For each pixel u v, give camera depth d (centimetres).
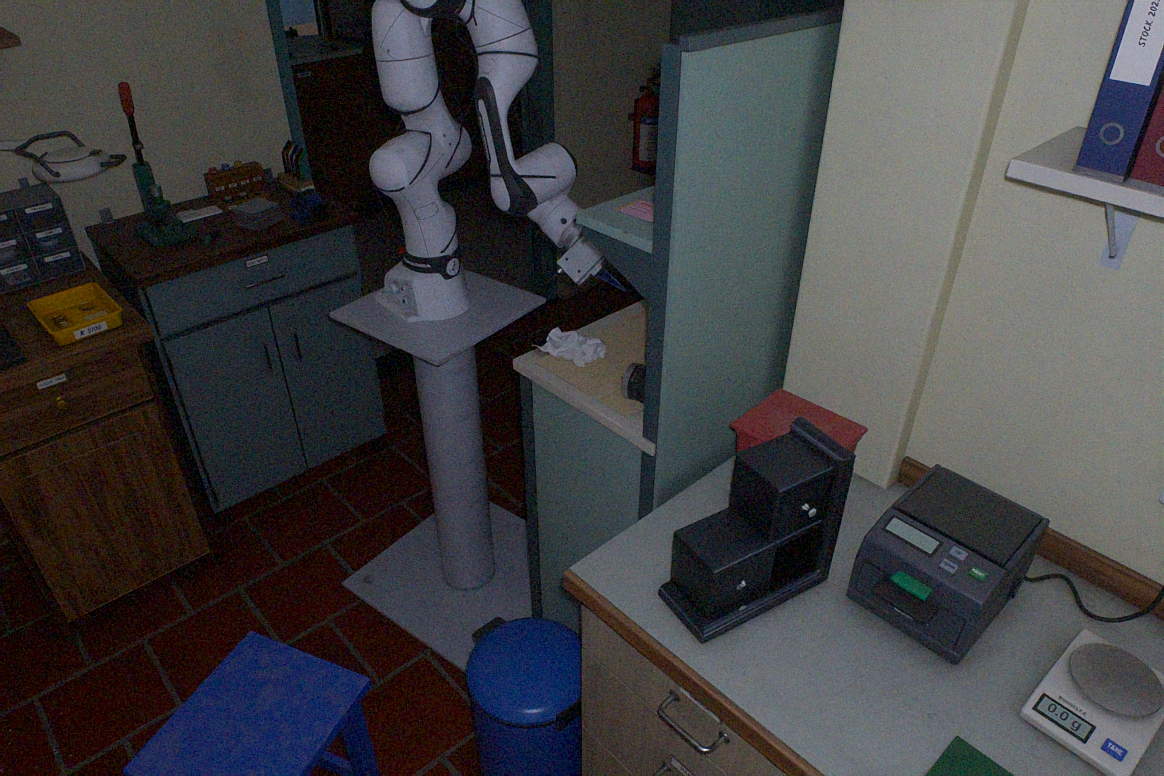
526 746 151.1
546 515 165.1
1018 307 109.7
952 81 100.4
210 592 218.7
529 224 350.4
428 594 216.8
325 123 402.4
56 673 196.0
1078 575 116.4
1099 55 90.9
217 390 216.8
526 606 213.3
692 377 124.8
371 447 271.4
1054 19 92.9
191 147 226.4
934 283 113.0
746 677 102.9
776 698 100.2
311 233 214.8
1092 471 110.5
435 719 186.4
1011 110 100.5
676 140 100.4
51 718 185.4
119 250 201.9
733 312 125.1
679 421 127.6
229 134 232.2
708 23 320.7
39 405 173.9
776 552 118.7
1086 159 79.7
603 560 120.3
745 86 103.9
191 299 201.4
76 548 193.1
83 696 190.6
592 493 148.3
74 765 175.6
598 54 315.8
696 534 108.5
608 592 115.0
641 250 113.3
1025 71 97.5
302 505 248.5
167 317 199.1
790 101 112.1
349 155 418.8
